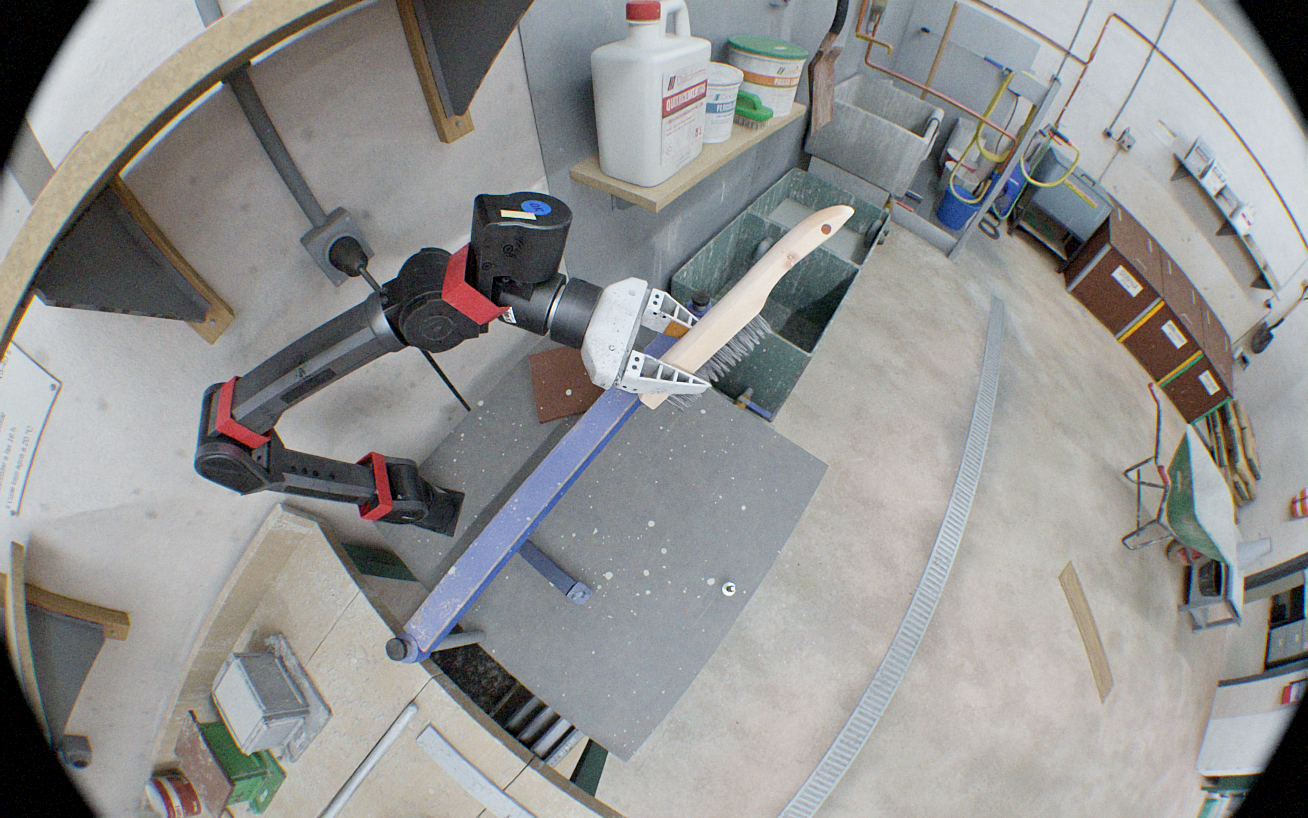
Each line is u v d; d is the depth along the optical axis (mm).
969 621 1145
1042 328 1882
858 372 1651
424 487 535
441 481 634
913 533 1322
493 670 923
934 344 1750
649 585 571
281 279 318
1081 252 1970
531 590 560
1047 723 866
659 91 444
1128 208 1574
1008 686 992
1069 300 2066
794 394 1591
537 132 519
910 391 1615
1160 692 710
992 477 1423
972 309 1893
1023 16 1195
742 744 993
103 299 71
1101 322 2005
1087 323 1971
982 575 1227
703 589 570
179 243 180
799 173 1575
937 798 807
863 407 1571
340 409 492
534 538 598
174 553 261
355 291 424
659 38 412
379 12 217
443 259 279
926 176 2383
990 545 1283
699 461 666
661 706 485
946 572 1242
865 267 1978
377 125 316
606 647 525
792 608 1210
